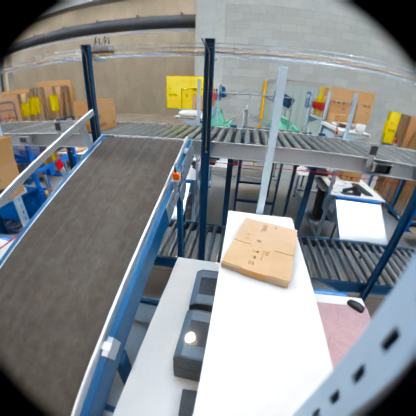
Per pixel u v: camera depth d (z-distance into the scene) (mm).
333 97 3163
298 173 2898
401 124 3907
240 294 701
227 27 5408
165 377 792
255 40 5457
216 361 517
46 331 717
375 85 5398
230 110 6444
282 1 4873
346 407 157
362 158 1469
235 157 1627
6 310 757
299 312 646
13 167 1194
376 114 5747
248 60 5727
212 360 519
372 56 5063
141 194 1172
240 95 6201
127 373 843
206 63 1334
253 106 6285
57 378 619
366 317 1251
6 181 1159
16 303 779
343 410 159
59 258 918
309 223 3636
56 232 1011
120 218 1063
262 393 454
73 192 1195
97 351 643
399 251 2465
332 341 1127
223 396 448
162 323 996
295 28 5144
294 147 1622
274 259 804
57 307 777
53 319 747
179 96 3547
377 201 2750
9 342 679
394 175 1477
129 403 702
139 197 1157
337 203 2796
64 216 1078
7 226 2563
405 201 3939
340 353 1065
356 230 2615
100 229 1020
